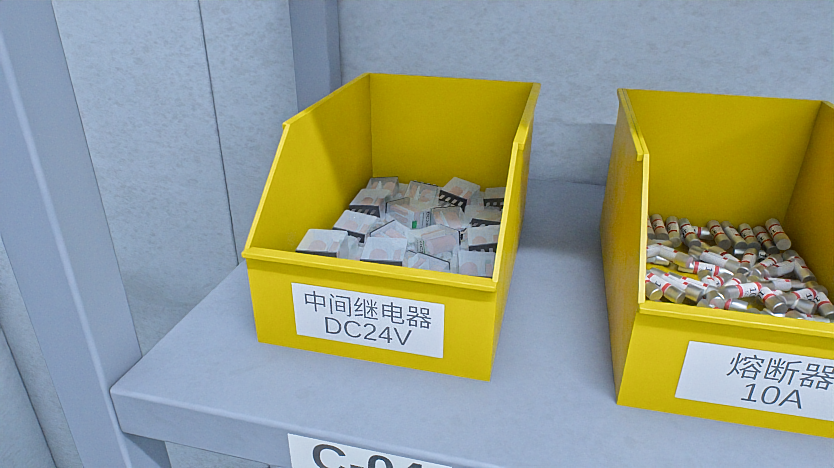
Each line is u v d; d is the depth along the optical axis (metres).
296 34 0.596
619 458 0.295
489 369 0.342
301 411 0.324
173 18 0.681
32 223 0.294
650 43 0.569
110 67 0.731
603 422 0.317
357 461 0.311
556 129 0.629
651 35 0.566
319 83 0.613
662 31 0.562
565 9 0.575
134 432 0.350
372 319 0.347
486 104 0.509
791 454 0.298
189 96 0.721
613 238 0.425
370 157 0.553
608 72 0.591
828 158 0.424
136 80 0.730
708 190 0.494
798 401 0.302
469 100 0.511
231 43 0.677
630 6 0.560
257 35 0.665
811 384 0.296
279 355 0.367
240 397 0.333
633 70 0.584
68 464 1.155
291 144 0.386
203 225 0.805
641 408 0.327
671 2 0.550
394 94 0.525
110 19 0.702
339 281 0.341
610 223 0.452
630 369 0.317
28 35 0.264
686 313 0.290
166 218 0.816
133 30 0.700
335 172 0.469
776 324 0.282
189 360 0.362
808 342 0.287
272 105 0.699
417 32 0.620
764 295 0.397
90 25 0.712
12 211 0.294
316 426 0.314
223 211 0.786
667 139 0.484
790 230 0.476
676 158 0.489
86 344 0.325
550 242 0.504
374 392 0.337
